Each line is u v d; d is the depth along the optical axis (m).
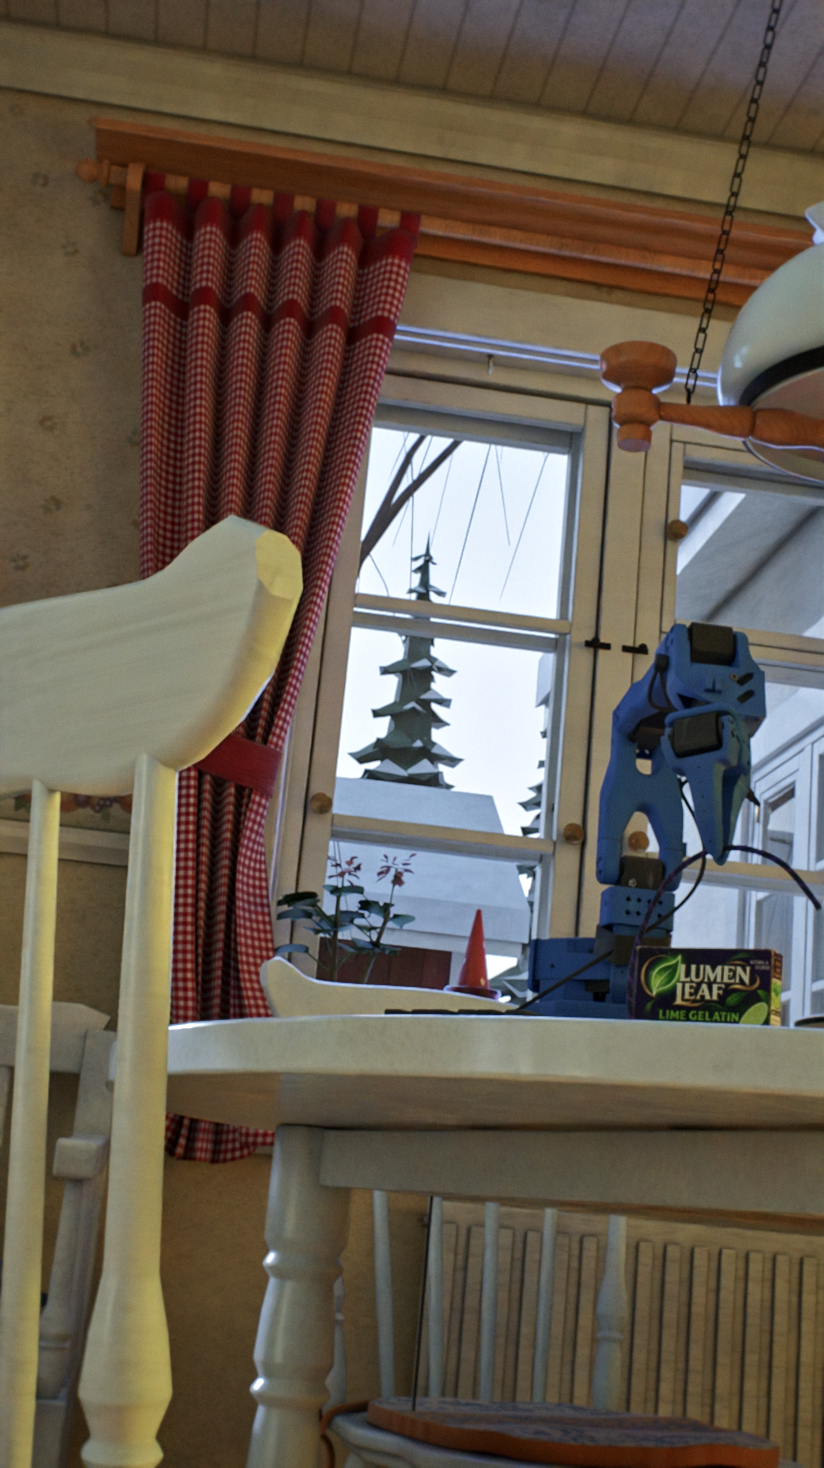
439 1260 2.073
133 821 0.785
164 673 0.779
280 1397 1.462
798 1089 0.847
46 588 2.711
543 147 2.995
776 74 2.828
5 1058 2.390
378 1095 1.100
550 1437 1.702
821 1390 2.522
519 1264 2.506
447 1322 2.467
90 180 2.787
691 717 1.202
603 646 2.866
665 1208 1.393
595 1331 2.498
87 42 2.887
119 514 2.757
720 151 3.009
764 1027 0.860
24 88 2.902
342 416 2.748
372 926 2.593
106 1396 0.746
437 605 2.863
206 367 2.686
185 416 2.696
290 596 0.751
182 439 2.717
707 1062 0.864
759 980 1.081
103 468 2.772
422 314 2.892
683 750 1.195
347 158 2.808
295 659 2.592
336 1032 0.979
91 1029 2.409
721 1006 1.088
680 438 2.995
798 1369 2.522
